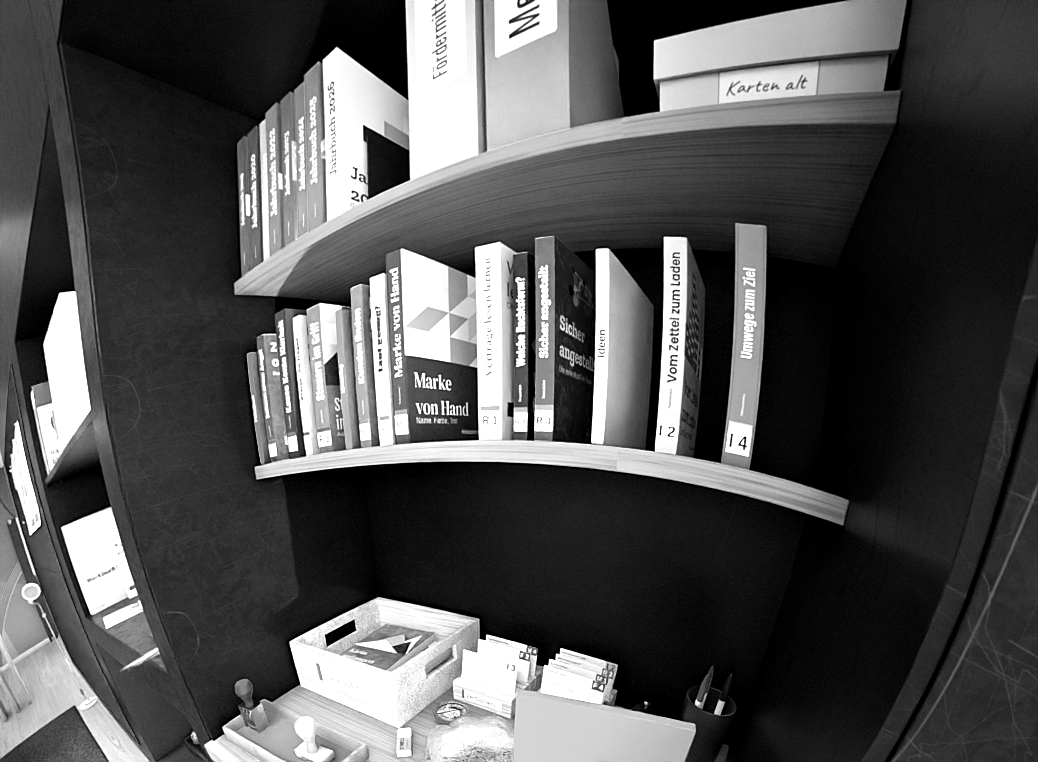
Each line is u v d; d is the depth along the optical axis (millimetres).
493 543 688
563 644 729
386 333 342
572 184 177
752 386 218
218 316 359
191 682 607
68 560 906
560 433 343
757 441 381
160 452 413
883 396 133
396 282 288
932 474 91
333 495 701
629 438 365
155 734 1413
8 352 483
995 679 86
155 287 261
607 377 274
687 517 494
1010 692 82
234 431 489
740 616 526
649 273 305
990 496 60
